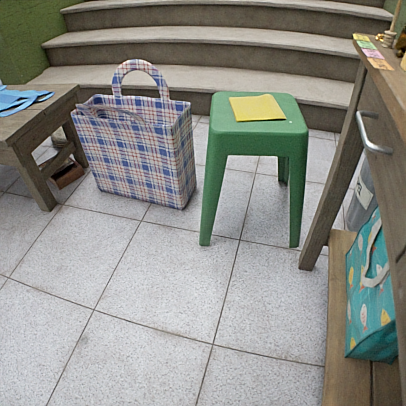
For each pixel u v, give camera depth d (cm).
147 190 115.9
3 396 67.2
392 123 33.4
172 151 95.9
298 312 85.3
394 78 30.5
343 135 59.2
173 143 93.6
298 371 72.7
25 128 93.1
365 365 55.2
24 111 99.7
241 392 69.7
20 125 91.6
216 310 87.1
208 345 79.4
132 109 109.9
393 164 32.0
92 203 122.0
